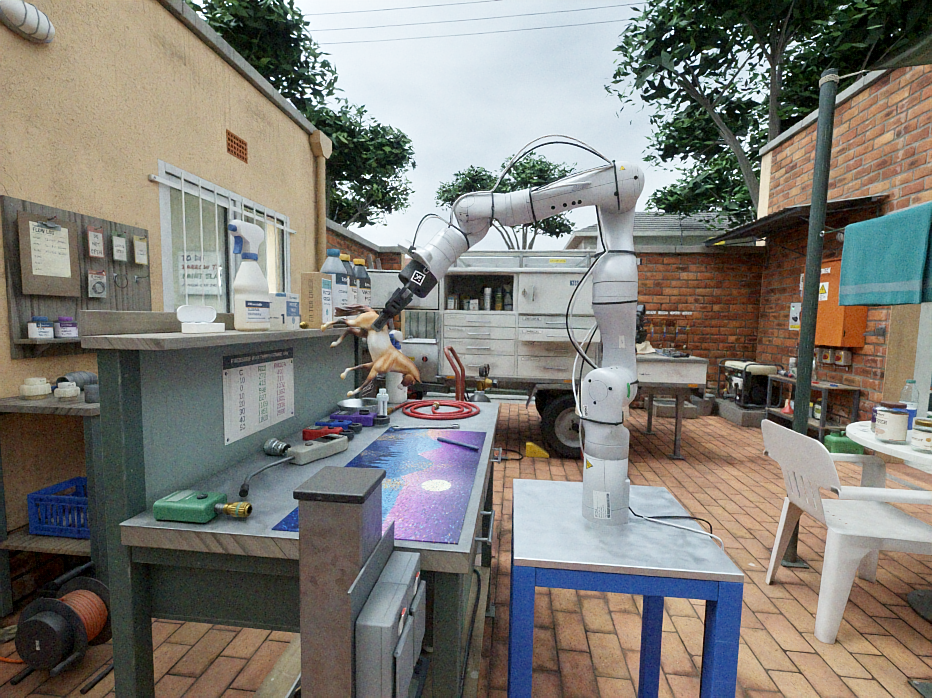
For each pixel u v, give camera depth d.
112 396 0.685
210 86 2.766
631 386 0.899
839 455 1.927
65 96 1.890
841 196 4.265
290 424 1.238
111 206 2.117
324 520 0.509
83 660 1.474
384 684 0.479
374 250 5.940
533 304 3.570
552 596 1.862
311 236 4.169
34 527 1.705
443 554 0.628
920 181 3.423
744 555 2.219
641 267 5.751
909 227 1.537
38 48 1.780
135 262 2.197
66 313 1.901
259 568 0.686
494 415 1.500
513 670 0.793
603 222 0.929
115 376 0.682
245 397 1.024
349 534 0.507
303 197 3.994
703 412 5.503
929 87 3.368
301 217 3.967
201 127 2.698
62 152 1.884
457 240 0.919
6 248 1.674
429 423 1.371
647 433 4.549
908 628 1.706
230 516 0.718
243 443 1.024
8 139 1.684
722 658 0.752
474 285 4.239
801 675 1.468
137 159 2.254
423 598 0.604
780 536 1.927
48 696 1.335
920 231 1.495
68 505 1.680
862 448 3.834
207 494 0.727
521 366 3.642
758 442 4.326
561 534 0.862
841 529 1.639
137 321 0.759
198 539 0.672
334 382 1.532
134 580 0.718
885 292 1.631
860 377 3.968
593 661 1.513
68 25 1.894
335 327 1.384
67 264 1.865
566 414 3.702
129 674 0.724
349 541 0.508
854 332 3.925
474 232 0.956
